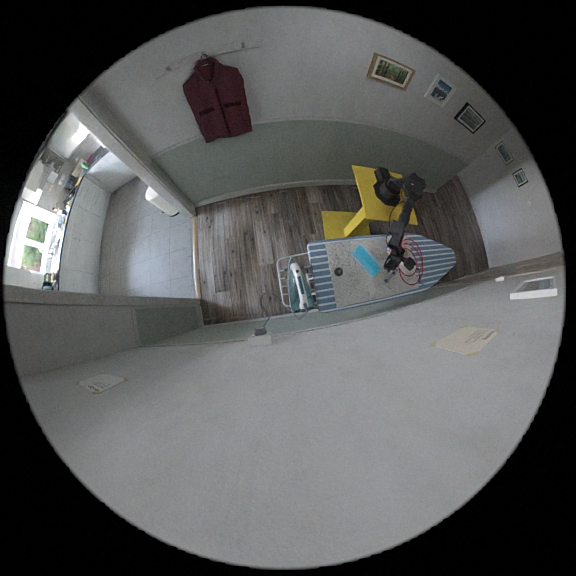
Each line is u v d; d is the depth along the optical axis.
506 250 1.209
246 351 0.560
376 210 0.921
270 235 1.765
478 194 1.547
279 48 0.253
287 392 0.256
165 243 1.766
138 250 1.764
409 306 0.756
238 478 0.085
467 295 0.569
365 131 0.964
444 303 0.596
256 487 0.075
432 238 1.774
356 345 0.428
